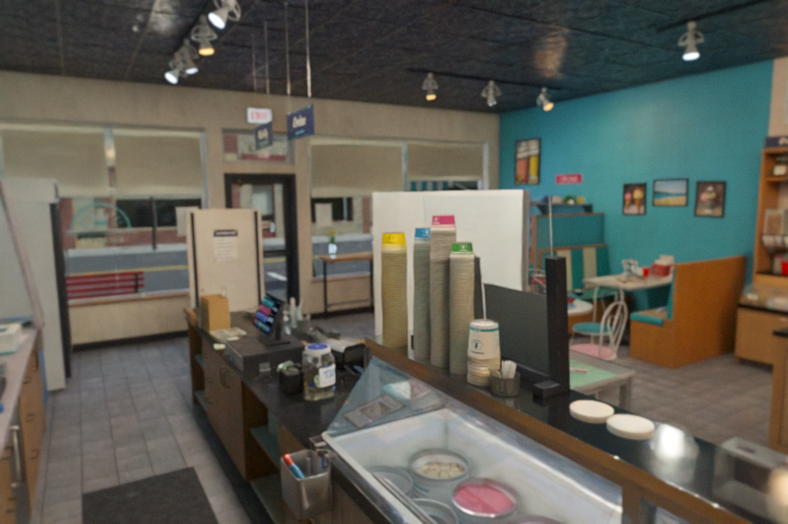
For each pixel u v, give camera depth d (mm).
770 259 5731
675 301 5397
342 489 1839
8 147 5899
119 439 4042
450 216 1715
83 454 3811
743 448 3786
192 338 4645
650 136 6900
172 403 4736
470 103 8175
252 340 3471
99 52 5082
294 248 7667
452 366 1702
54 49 4951
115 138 6420
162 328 6826
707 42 4973
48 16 4059
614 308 7133
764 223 5589
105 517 3052
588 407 1402
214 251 4804
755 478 1060
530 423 1370
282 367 2891
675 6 3999
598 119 7558
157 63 5518
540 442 1347
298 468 1876
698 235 6460
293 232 7654
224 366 3493
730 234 6142
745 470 1091
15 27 4304
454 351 1691
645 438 1238
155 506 3155
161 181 6721
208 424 4289
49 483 3428
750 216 5945
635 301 7264
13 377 2726
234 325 4316
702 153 6347
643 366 5590
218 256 4827
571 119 7963
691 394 4804
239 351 3228
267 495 3047
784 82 5569
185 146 6827
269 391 2847
